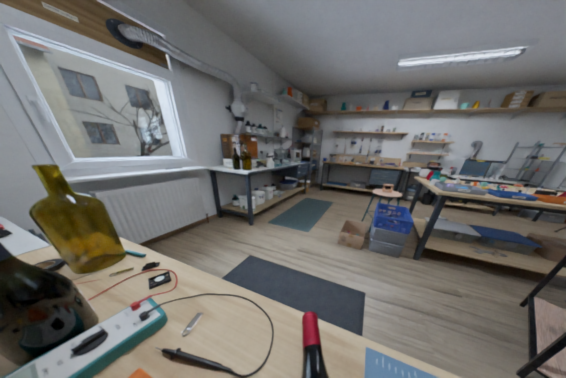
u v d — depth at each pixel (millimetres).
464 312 1003
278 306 360
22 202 887
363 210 2621
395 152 3400
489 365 753
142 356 264
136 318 293
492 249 1411
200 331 304
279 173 2843
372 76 2452
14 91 805
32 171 894
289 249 1516
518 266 1206
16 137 834
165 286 392
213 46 1611
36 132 880
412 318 947
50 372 221
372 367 266
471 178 2615
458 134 2947
